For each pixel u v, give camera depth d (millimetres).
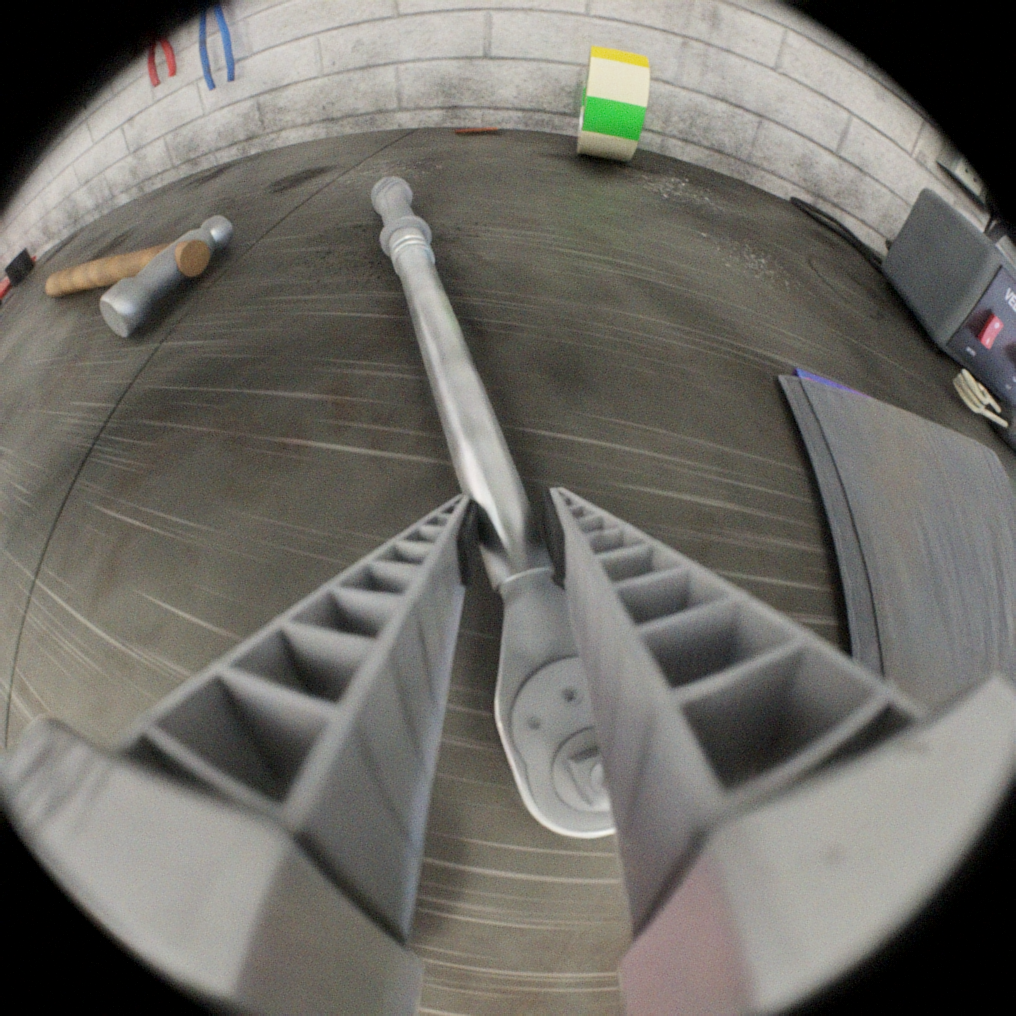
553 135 335
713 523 119
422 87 317
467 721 93
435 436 130
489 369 144
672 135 328
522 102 330
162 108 255
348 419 132
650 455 129
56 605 93
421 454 126
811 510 123
